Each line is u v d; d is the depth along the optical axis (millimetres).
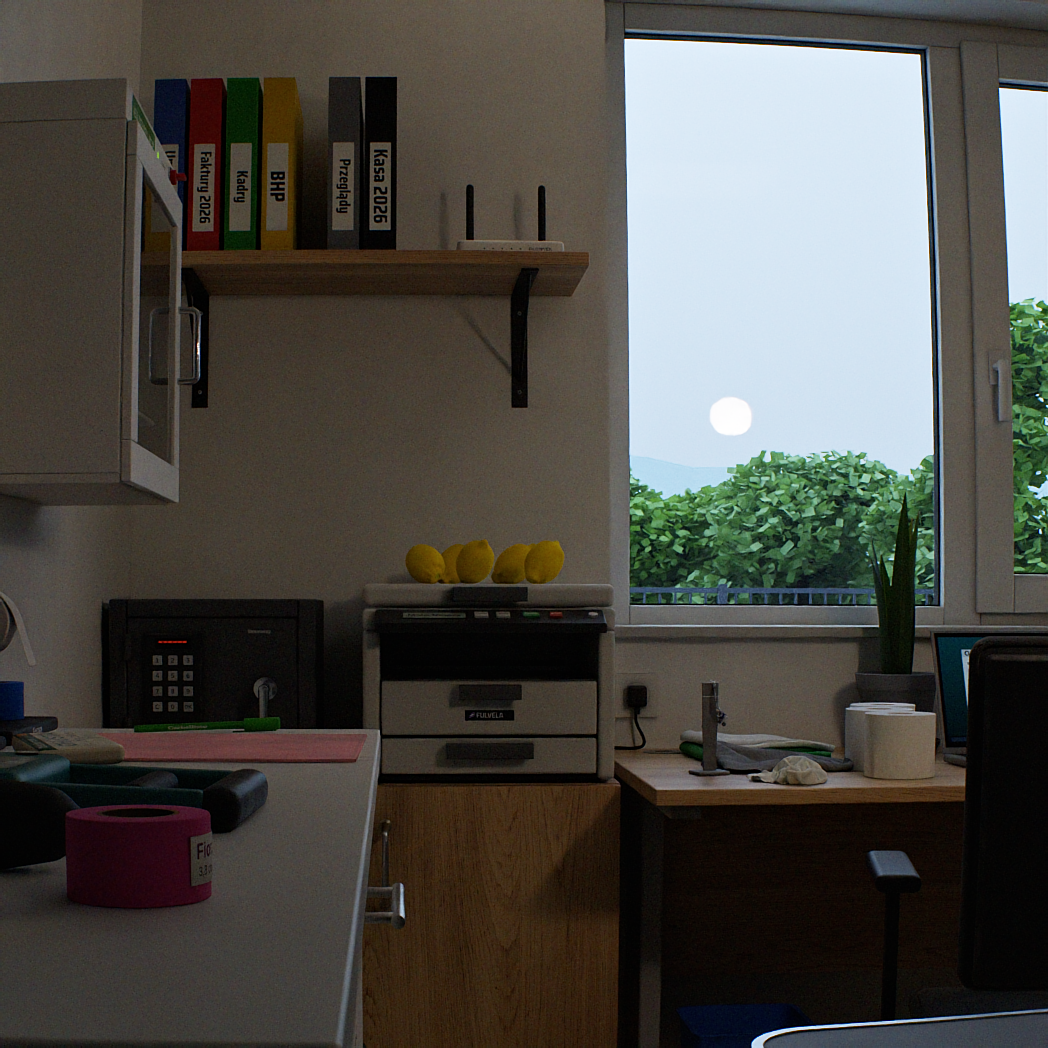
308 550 3212
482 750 2761
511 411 3215
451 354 3209
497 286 3114
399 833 2777
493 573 3022
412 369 3207
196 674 2863
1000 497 3386
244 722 1759
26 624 2279
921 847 3096
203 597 3209
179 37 3177
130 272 1933
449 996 2787
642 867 2942
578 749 2792
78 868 743
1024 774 1919
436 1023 2788
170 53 3177
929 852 3096
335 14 3184
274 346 3199
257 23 3180
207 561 3207
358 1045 1613
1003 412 3323
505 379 3213
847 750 2795
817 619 3402
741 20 3365
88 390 1933
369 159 2906
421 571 2843
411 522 3215
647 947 2945
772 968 3094
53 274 1928
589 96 3202
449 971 2786
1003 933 1943
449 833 2780
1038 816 1921
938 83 3379
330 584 3214
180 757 1434
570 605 2796
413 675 2939
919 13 3342
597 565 3227
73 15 2489
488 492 3218
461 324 3208
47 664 2421
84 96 1923
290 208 2905
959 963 1990
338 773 1339
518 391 3206
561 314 3212
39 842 821
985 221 3370
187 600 2868
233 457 3203
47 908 731
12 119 1922
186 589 3207
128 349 1935
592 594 2791
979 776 1956
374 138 2905
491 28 3193
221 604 2869
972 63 3360
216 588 3209
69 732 1463
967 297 3393
